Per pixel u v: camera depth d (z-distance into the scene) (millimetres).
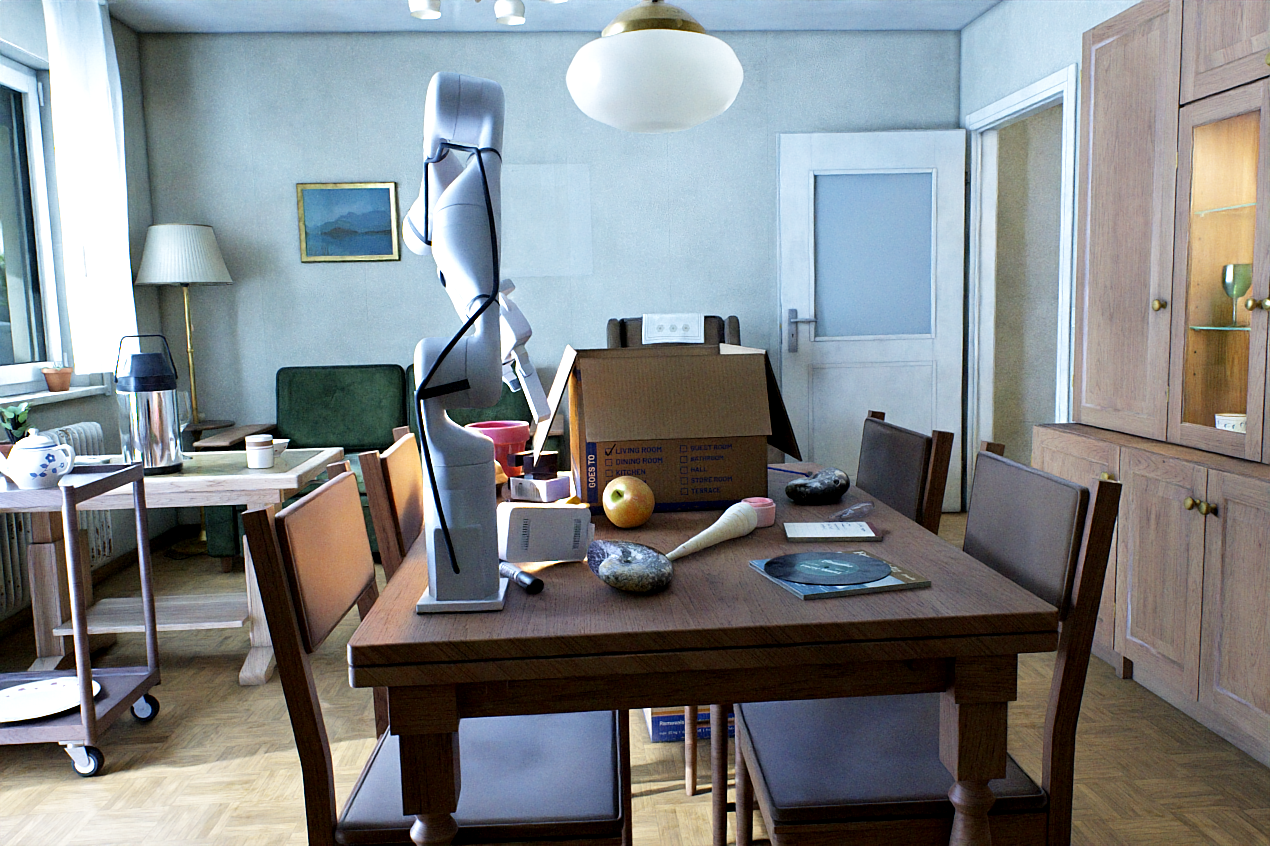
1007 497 1552
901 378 5241
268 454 3117
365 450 5048
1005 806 1349
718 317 4702
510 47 5093
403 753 1204
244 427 4889
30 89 4069
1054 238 5434
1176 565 2637
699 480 1838
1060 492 1382
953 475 5315
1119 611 2920
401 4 4594
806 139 5075
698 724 2290
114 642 3508
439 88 1376
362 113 5073
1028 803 1350
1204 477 2505
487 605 1252
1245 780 2319
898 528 1663
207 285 5025
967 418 5311
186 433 5188
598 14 4823
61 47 3868
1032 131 5356
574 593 1326
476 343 1239
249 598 3188
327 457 3333
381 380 5041
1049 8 4305
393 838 1304
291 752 2593
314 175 5089
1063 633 1351
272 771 2486
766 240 5311
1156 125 2896
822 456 5271
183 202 5054
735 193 5269
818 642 1190
